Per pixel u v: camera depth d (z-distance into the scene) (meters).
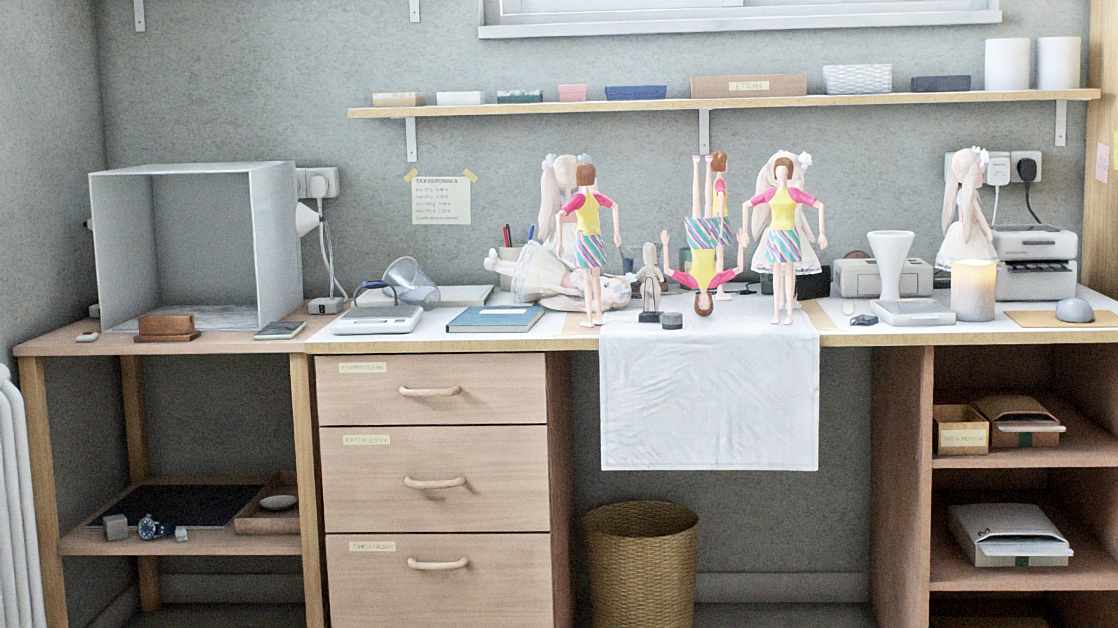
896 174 2.894
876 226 2.916
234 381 3.072
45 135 2.700
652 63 2.889
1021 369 2.920
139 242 2.823
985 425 2.399
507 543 2.424
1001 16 2.797
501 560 2.430
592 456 3.045
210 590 3.155
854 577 3.045
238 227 2.902
